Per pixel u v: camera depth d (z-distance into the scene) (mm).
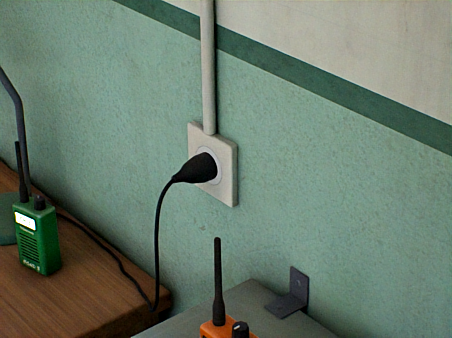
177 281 1357
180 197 1275
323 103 988
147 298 1328
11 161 1689
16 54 1530
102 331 1297
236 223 1189
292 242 1110
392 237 973
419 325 984
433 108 872
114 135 1362
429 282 951
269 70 1040
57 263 1393
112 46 1286
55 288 1363
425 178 909
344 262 1047
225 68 1102
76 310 1319
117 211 1432
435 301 954
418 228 939
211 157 1159
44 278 1384
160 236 1353
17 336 1273
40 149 1576
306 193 1060
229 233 1209
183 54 1160
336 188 1016
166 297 1351
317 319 1121
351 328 1075
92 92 1372
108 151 1392
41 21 1424
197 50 1134
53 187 1585
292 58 1004
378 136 941
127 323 1321
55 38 1407
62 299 1341
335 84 965
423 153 900
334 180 1015
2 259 1427
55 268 1393
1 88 1620
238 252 1207
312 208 1060
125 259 1422
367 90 932
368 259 1013
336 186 1015
